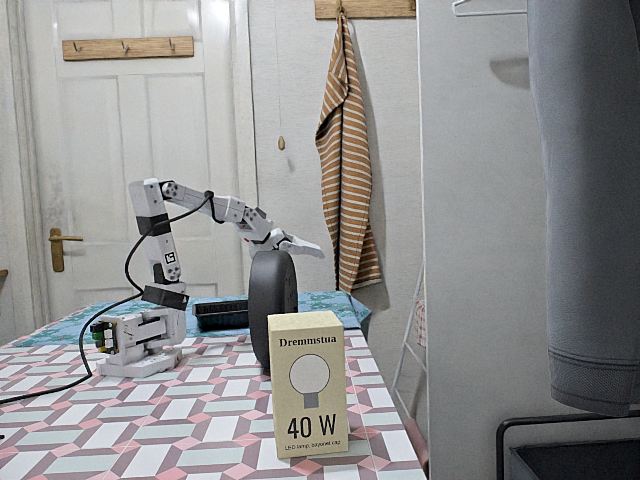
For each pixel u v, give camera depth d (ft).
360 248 5.787
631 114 1.801
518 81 3.504
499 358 3.657
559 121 1.828
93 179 6.315
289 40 6.016
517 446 3.718
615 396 1.898
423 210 3.563
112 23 6.195
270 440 1.536
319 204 6.188
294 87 6.062
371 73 6.090
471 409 3.679
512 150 3.540
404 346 5.965
